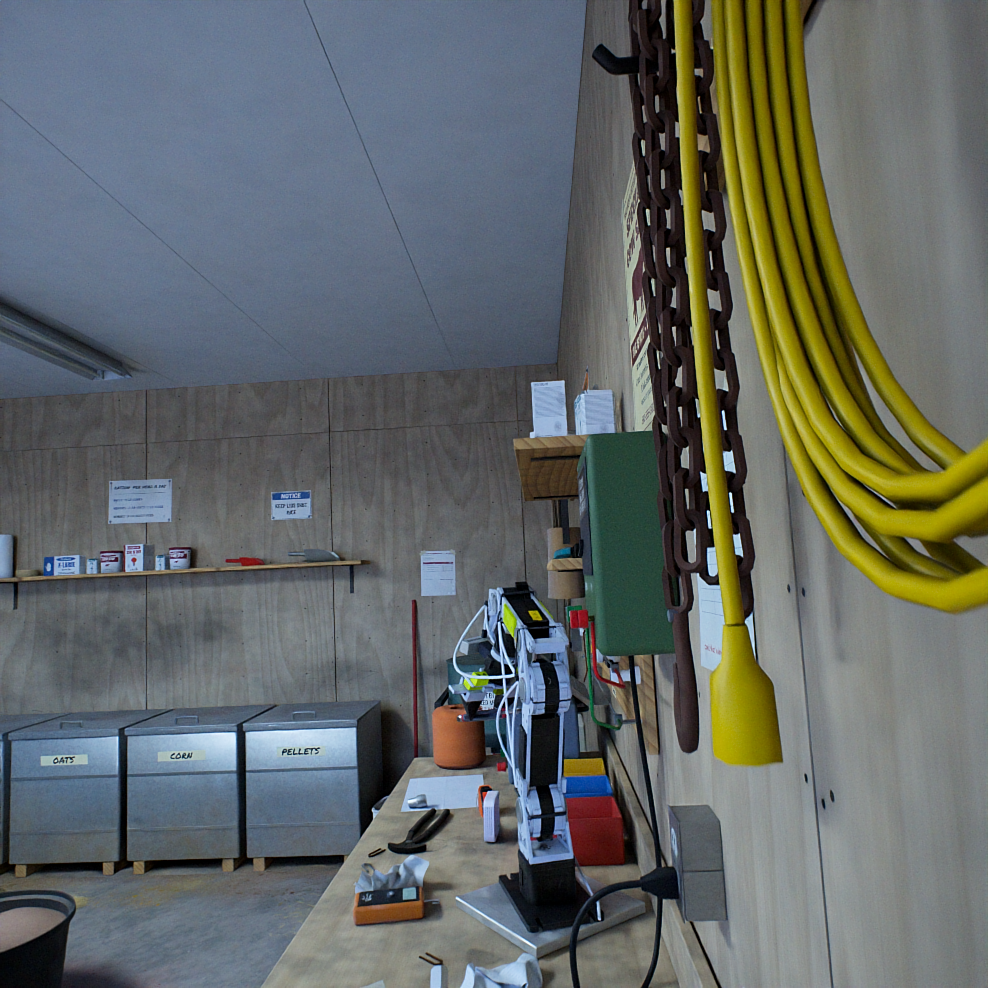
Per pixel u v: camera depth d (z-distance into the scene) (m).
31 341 3.724
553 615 4.566
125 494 4.805
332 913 1.289
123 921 3.327
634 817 1.452
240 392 4.830
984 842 0.317
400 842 1.620
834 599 0.464
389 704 4.573
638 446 0.991
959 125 0.307
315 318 3.713
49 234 2.717
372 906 1.243
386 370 4.698
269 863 3.907
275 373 4.644
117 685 4.687
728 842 0.782
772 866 0.628
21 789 3.944
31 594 4.780
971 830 0.326
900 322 0.364
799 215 0.312
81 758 3.940
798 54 0.323
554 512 3.411
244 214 2.640
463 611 4.602
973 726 0.320
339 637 4.632
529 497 2.294
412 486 4.700
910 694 0.374
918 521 0.188
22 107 2.005
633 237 1.206
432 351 4.350
